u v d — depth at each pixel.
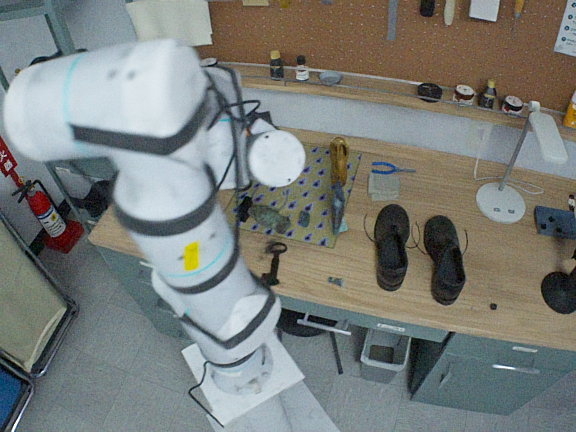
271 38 1.245
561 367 1.020
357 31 1.140
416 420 1.575
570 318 0.961
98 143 0.315
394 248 1.149
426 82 1.191
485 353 1.074
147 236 0.384
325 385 1.725
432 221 1.178
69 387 1.756
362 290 1.098
